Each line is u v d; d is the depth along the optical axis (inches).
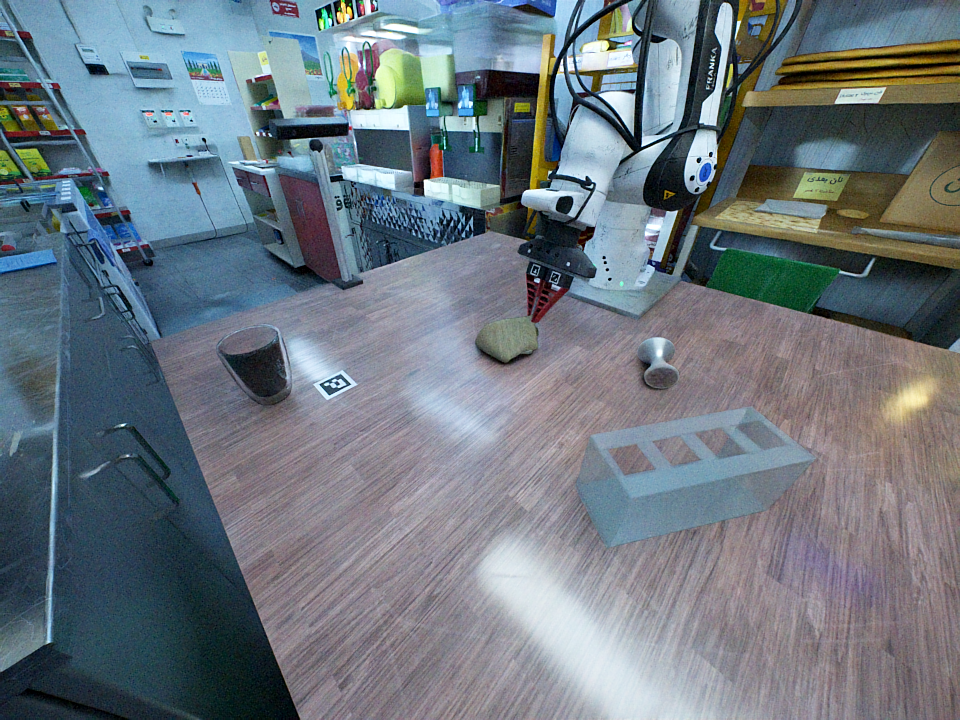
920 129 41.08
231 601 28.19
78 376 23.42
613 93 17.88
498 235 48.78
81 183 123.51
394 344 26.12
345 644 11.37
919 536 13.94
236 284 113.50
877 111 42.73
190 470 40.43
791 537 13.98
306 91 98.51
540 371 23.15
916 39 38.88
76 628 11.30
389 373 23.21
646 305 29.66
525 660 10.97
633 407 20.22
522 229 63.88
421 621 11.85
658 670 10.73
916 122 41.08
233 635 24.43
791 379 22.09
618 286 32.07
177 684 14.90
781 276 39.33
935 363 23.23
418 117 68.21
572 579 12.85
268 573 13.17
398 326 28.32
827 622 11.67
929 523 14.37
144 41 121.00
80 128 117.67
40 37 106.46
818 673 10.62
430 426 19.23
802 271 38.01
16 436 15.39
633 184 19.67
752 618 11.79
